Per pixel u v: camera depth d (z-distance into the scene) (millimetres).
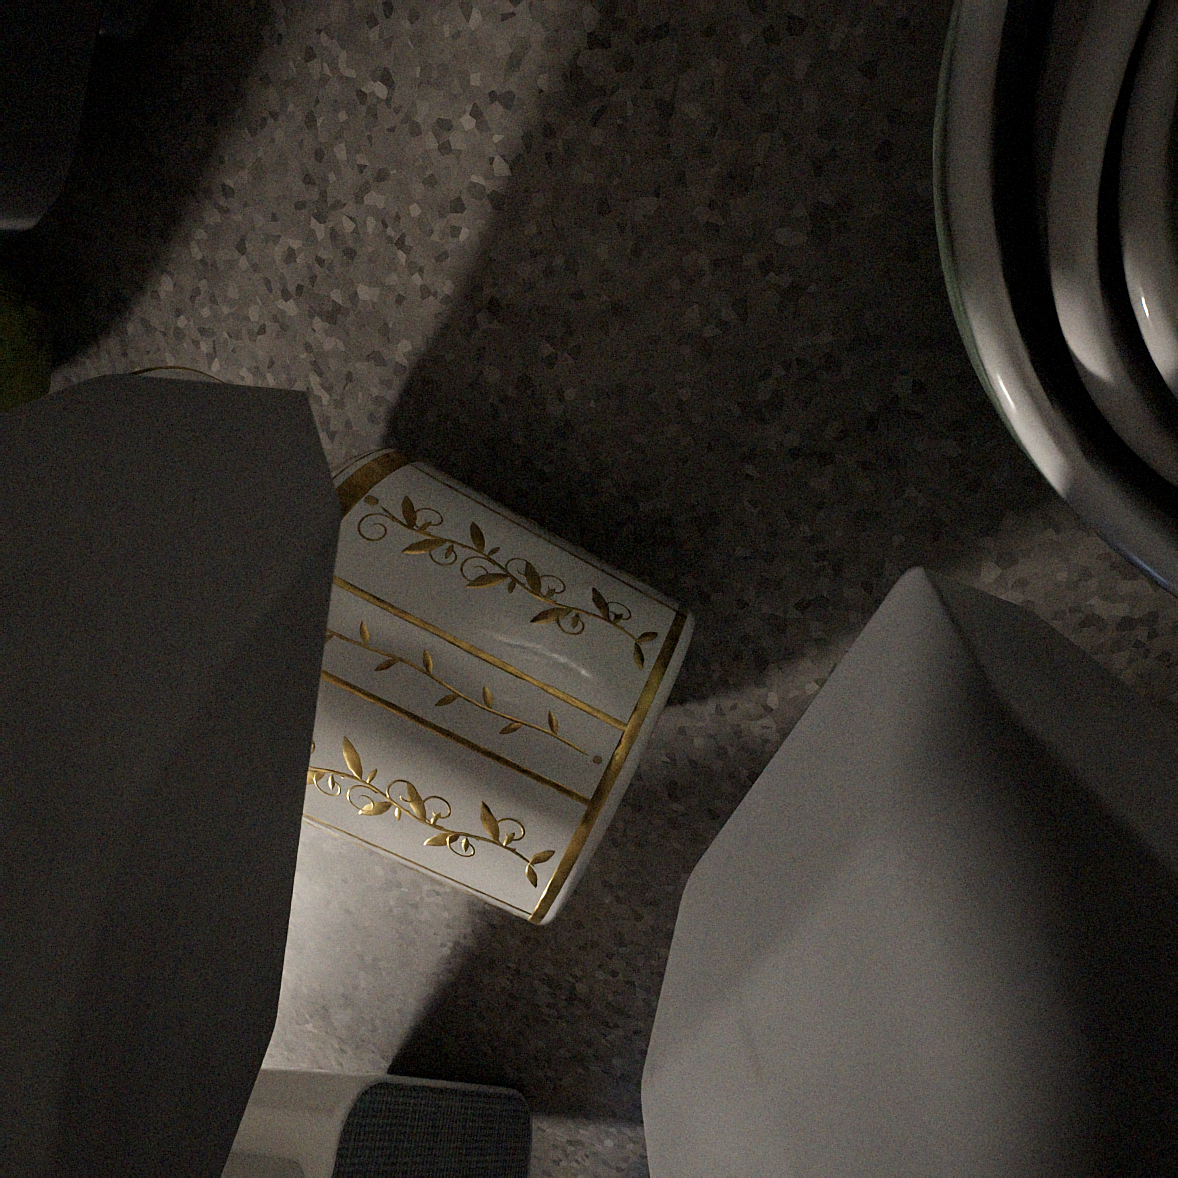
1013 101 81
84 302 197
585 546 177
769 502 160
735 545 165
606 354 160
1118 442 93
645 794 196
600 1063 238
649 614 137
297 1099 197
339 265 171
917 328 140
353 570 126
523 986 237
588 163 147
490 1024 248
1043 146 68
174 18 163
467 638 125
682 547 169
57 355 206
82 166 183
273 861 56
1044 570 148
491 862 128
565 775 122
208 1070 54
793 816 81
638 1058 232
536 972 233
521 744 122
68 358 205
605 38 139
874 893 61
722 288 148
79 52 139
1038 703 53
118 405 53
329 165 164
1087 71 58
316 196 167
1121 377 75
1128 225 67
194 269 183
